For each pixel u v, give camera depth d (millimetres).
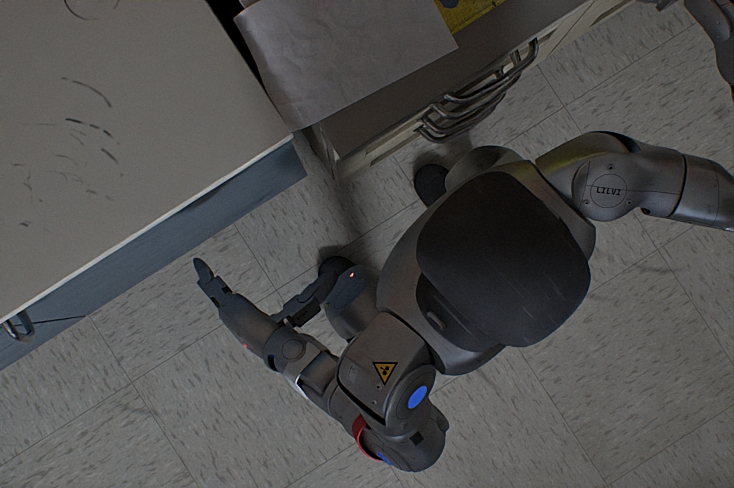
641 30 2365
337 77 1447
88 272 1718
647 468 2342
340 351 2348
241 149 1436
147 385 2346
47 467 2341
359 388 1244
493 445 2343
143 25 1440
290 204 2356
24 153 1436
